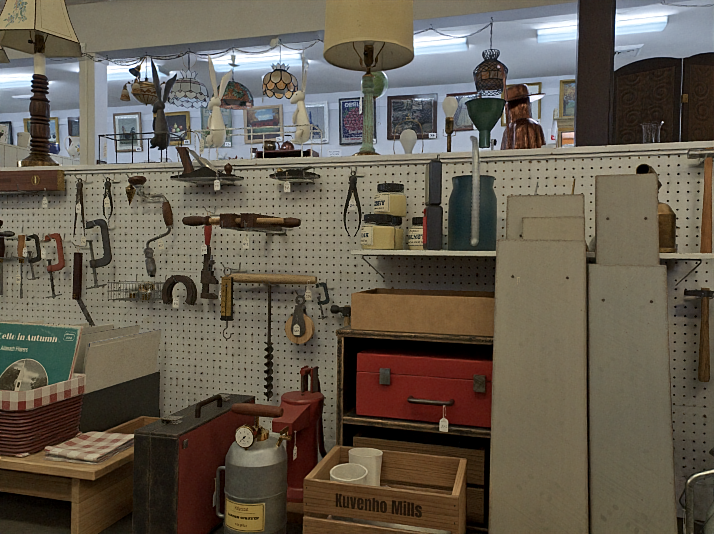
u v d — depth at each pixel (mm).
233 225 1791
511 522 1318
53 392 1597
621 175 1467
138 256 2215
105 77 6293
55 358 1746
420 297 1567
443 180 1881
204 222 1825
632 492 1288
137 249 2216
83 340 1892
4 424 1535
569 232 1449
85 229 2283
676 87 3728
